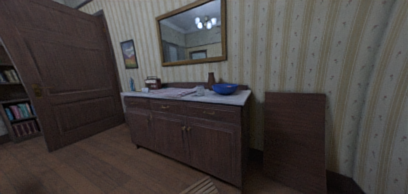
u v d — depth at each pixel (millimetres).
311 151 1009
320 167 988
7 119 2172
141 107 1408
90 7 2386
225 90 957
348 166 1022
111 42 2319
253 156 1380
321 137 979
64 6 1929
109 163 1494
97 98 2252
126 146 1805
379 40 833
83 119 2103
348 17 867
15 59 1618
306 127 1019
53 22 1841
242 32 1183
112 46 2333
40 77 1743
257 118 1276
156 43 1776
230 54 1280
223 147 948
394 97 733
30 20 1704
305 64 1005
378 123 810
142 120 1437
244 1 1126
